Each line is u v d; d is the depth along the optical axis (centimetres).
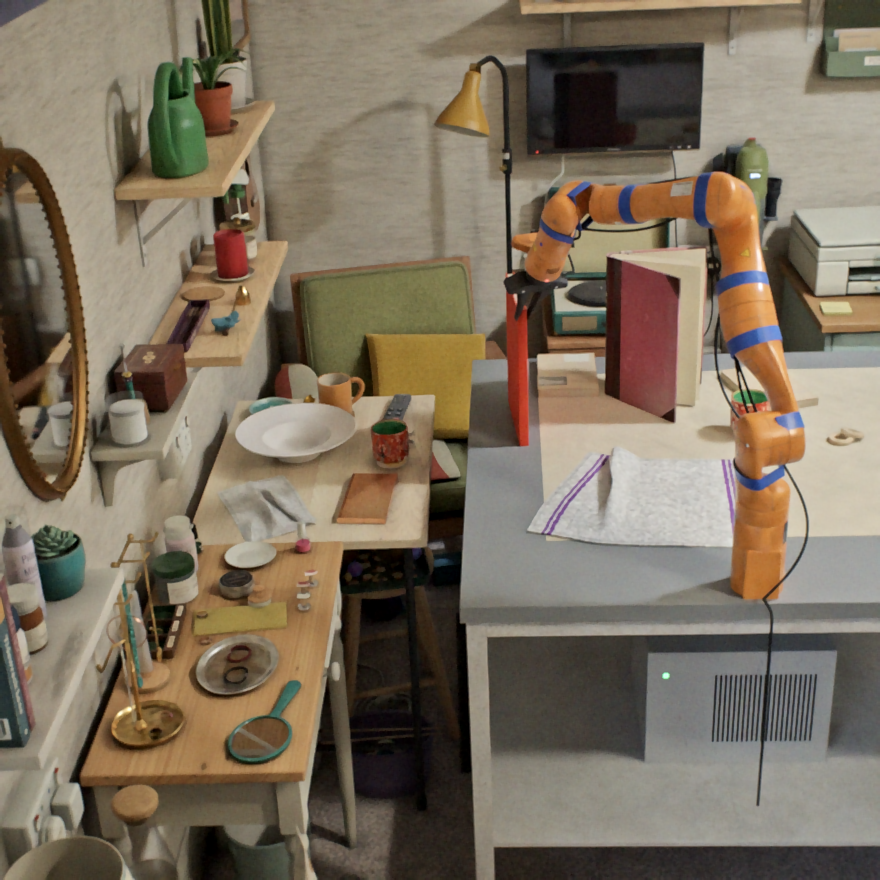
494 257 421.3
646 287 292.7
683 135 393.5
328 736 333.5
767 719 278.0
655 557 248.3
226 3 291.1
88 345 226.2
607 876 287.2
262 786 211.1
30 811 182.4
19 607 163.6
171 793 212.0
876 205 412.0
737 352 227.3
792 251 407.5
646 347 298.4
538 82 387.6
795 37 390.8
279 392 382.2
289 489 296.1
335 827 304.2
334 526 280.7
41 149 204.9
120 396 237.0
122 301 248.3
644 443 290.6
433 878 288.7
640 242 412.4
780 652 270.7
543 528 258.7
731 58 393.7
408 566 284.7
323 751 328.4
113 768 209.0
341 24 391.4
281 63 396.5
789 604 233.1
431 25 391.1
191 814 213.8
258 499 289.6
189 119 246.8
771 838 262.8
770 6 387.1
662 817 269.4
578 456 286.3
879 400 305.2
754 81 396.4
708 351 429.7
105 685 230.3
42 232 201.3
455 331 403.3
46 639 167.8
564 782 280.0
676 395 295.8
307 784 218.6
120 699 224.9
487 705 246.3
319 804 311.3
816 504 263.4
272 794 211.7
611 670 314.4
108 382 237.5
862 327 365.6
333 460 308.3
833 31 389.1
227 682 227.0
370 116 402.8
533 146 395.6
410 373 386.5
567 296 399.2
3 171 182.5
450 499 365.9
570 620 236.4
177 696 225.0
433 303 401.1
